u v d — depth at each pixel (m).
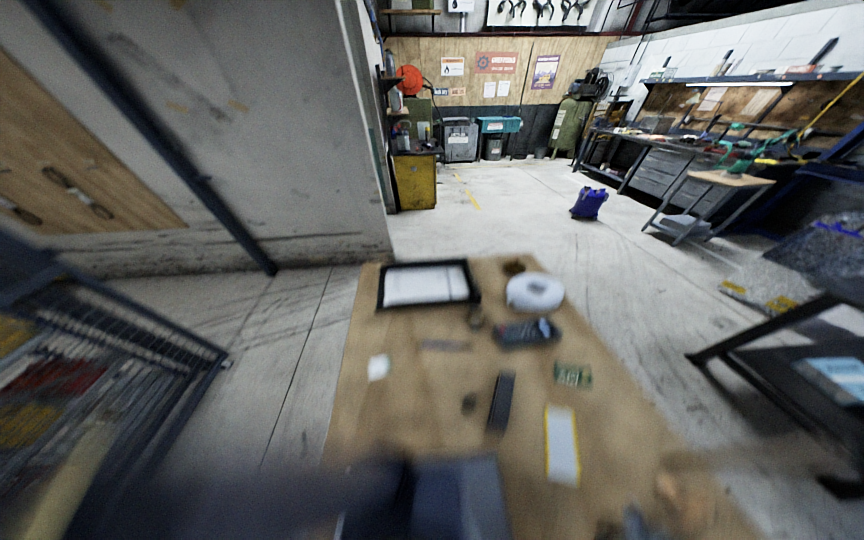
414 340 0.703
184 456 0.058
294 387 1.465
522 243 2.759
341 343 1.713
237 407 1.378
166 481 0.054
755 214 2.615
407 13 4.043
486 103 5.278
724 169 2.256
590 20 4.499
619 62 4.486
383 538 0.268
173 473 0.055
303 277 2.320
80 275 0.954
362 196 1.895
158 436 0.061
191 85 1.297
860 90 2.161
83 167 1.545
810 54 2.418
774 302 1.822
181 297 2.121
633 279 2.224
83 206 1.742
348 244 2.266
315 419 1.322
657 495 0.431
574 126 5.211
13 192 1.625
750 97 2.843
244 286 2.227
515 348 0.676
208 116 1.409
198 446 0.063
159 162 1.576
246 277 2.334
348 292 2.140
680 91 3.541
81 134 1.409
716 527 0.399
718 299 2.006
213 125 1.445
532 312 0.783
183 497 0.052
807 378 1.272
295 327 1.834
